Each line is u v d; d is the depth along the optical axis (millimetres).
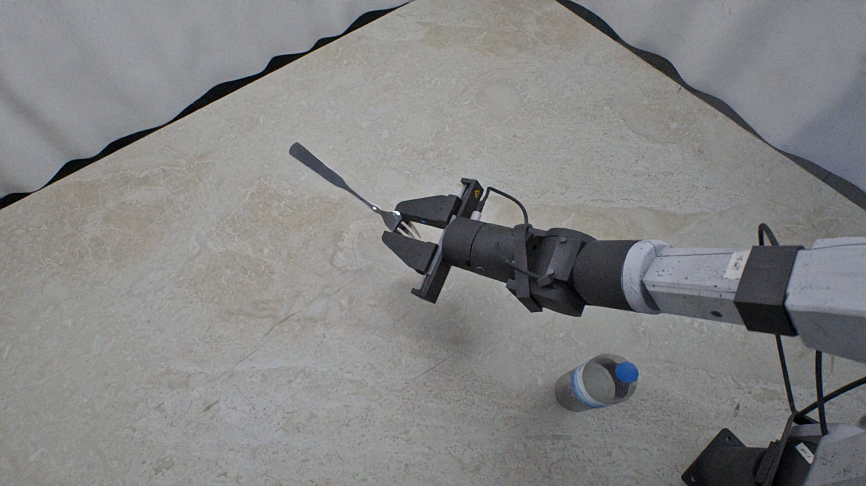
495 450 502
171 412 525
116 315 582
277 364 550
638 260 298
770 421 513
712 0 675
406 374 542
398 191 669
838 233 627
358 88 771
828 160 668
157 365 551
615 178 676
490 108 745
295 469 495
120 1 580
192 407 527
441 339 562
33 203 666
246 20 710
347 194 667
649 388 532
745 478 416
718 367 542
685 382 534
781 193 660
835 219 638
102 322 578
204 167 694
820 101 613
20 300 593
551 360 548
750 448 442
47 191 676
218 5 666
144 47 640
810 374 537
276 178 682
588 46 814
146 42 638
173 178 685
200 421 520
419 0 883
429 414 521
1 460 503
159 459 501
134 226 645
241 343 563
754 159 689
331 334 567
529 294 371
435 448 504
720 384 533
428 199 491
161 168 694
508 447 503
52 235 640
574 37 826
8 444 510
